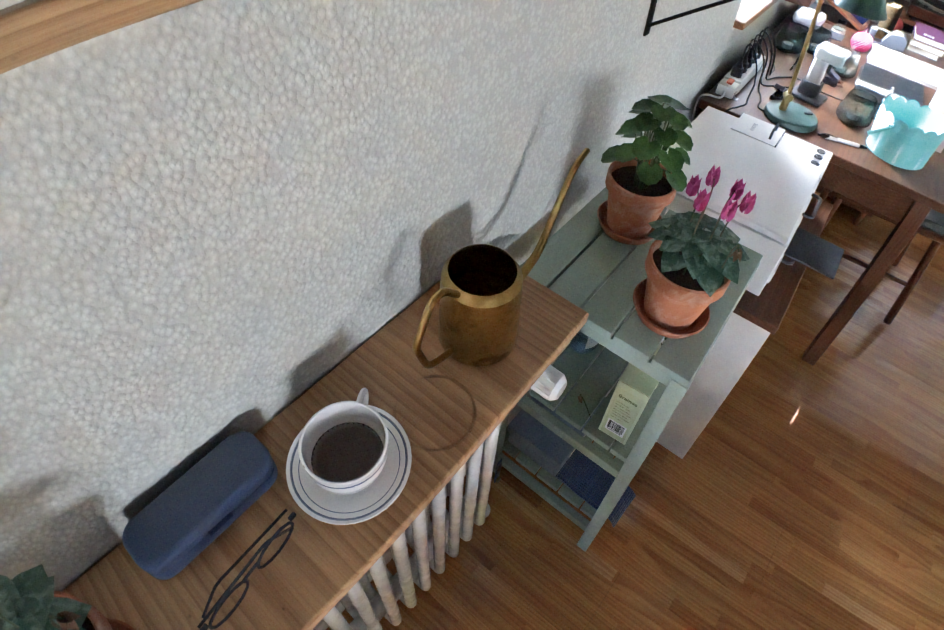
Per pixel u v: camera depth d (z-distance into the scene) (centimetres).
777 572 126.9
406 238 69.0
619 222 96.0
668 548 131.9
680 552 131.2
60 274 35.6
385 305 72.7
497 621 119.0
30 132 30.1
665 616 120.0
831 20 209.8
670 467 148.2
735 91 152.5
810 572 126.6
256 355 56.6
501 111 72.9
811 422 158.9
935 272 210.0
